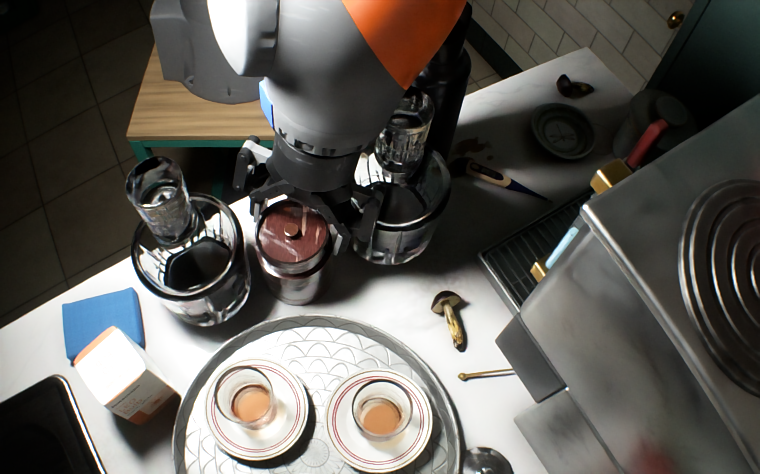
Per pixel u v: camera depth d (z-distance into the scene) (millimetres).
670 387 328
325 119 400
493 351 651
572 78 839
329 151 442
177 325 641
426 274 687
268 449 572
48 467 699
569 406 472
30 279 1587
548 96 818
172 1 878
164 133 942
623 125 747
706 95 708
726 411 279
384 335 637
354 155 474
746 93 641
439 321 663
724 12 608
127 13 2087
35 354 610
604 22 1435
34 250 1629
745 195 333
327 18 315
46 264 1613
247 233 696
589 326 389
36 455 649
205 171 1782
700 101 724
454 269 692
